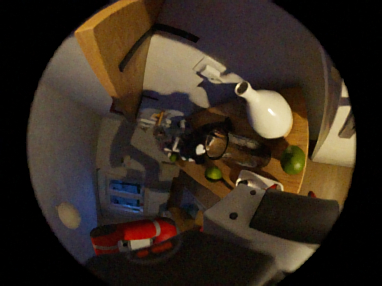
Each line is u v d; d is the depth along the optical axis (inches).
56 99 13.46
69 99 24.19
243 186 3.54
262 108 6.83
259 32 3.64
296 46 2.42
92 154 73.04
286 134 7.81
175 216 71.86
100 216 77.78
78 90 17.80
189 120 33.74
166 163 111.08
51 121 13.76
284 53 4.26
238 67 9.74
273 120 6.85
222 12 2.89
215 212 2.49
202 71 11.10
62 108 20.40
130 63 6.07
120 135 96.19
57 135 20.32
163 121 57.72
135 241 14.71
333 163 7.81
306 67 3.60
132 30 2.73
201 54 9.19
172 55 9.93
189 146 22.10
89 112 53.20
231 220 2.08
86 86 16.54
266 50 5.32
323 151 6.36
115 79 4.96
